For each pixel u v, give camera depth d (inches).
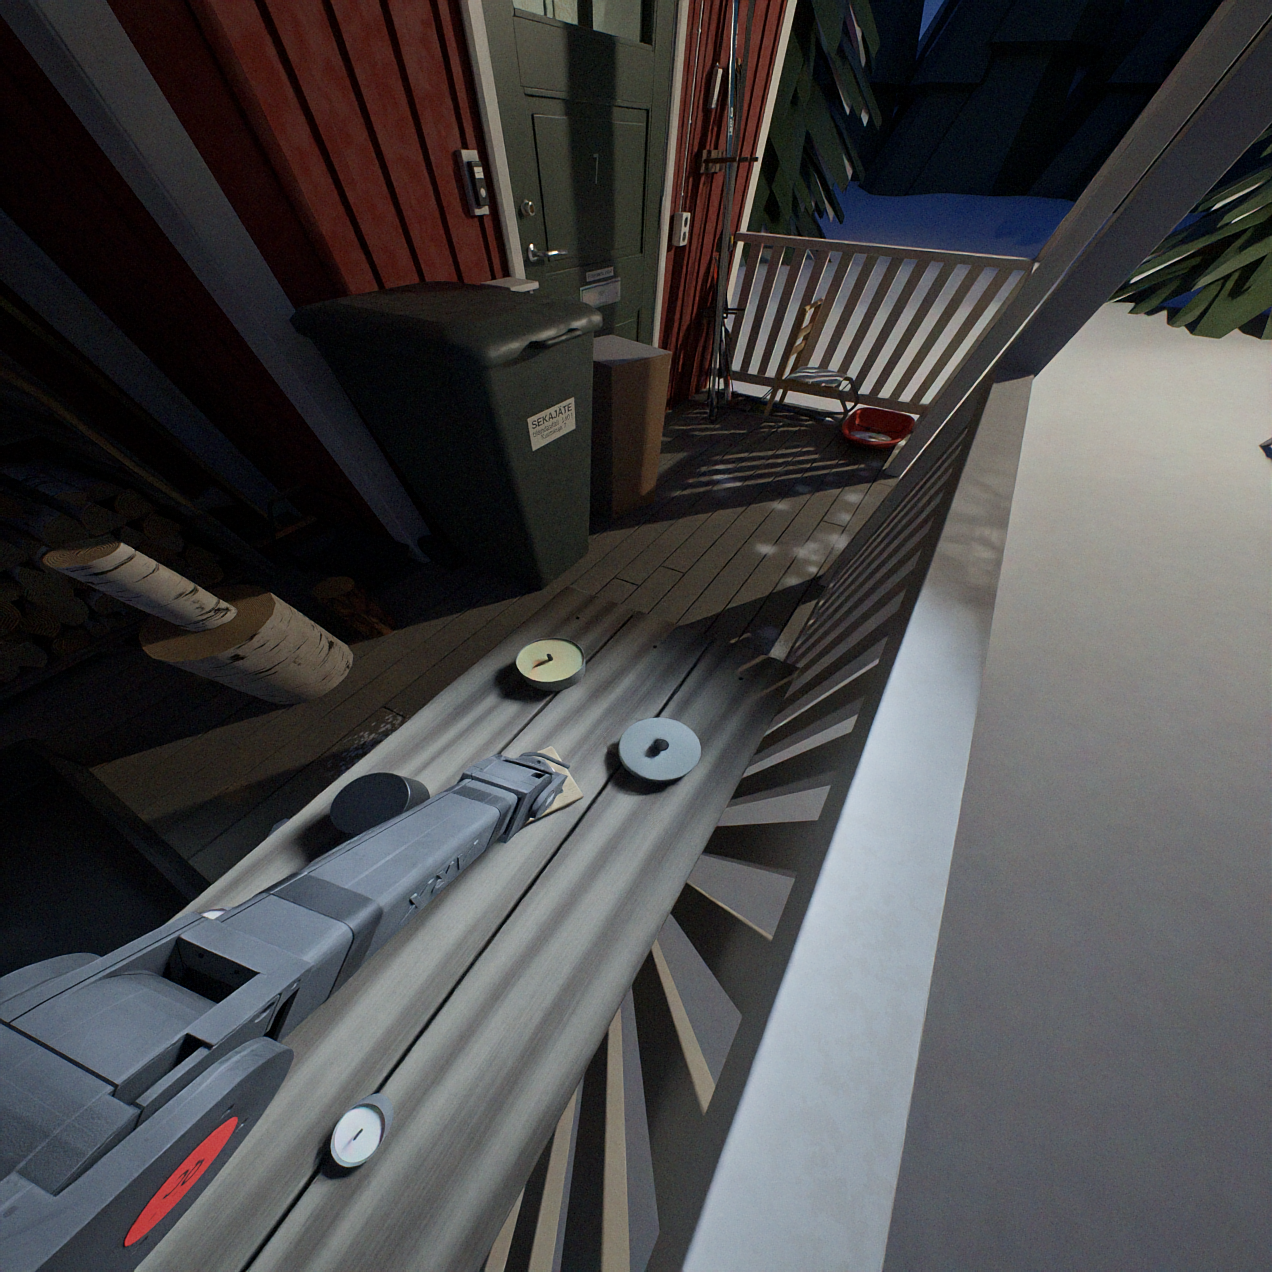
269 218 33.67
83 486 45.16
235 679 42.86
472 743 20.47
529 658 22.10
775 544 74.07
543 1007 14.32
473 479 44.42
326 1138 12.33
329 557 66.77
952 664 14.83
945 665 14.80
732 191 70.76
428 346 30.89
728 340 100.08
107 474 50.00
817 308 92.37
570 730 21.07
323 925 6.64
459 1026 13.96
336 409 44.79
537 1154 12.24
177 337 44.26
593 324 38.01
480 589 64.61
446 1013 14.15
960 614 16.47
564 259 58.41
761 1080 8.08
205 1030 4.72
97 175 30.65
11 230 39.84
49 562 30.60
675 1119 11.40
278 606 43.30
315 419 45.15
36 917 36.06
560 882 16.74
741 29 61.29
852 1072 8.19
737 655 24.48
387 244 40.96
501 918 15.93
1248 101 22.58
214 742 47.40
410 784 17.31
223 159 30.25
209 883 37.83
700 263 84.70
